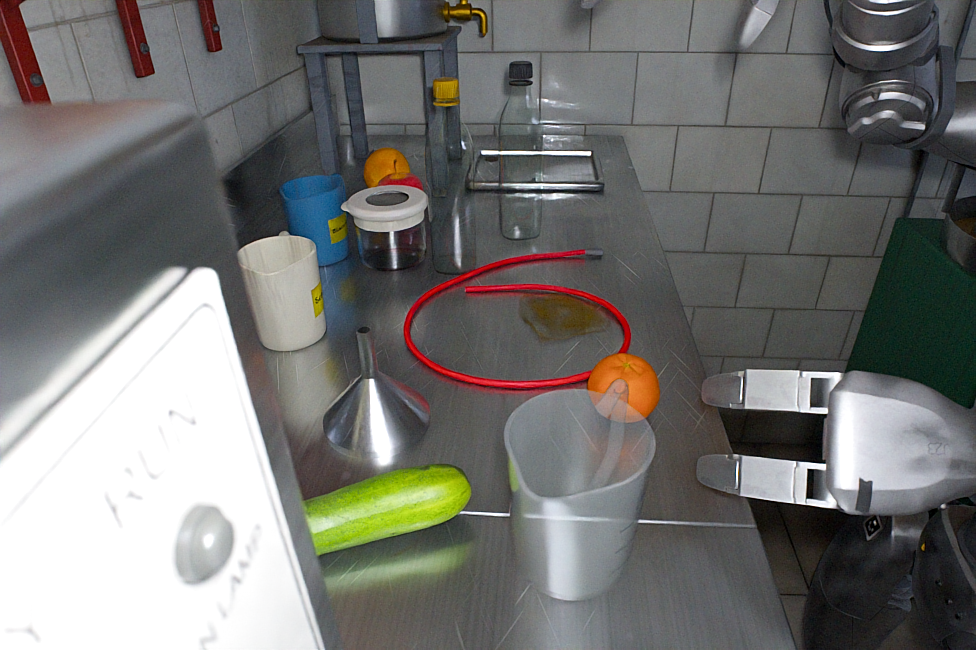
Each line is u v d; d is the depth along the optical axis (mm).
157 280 113
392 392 536
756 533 448
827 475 368
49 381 87
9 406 80
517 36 1269
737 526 456
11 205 82
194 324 117
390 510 429
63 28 591
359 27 932
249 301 151
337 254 836
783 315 1557
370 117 1384
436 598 410
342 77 1342
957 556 556
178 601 113
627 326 678
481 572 427
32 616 79
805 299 1528
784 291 1521
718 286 1530
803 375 394
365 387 529
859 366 1443
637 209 982
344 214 828
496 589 415
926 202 1371
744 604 400
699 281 1528
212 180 131
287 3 1115
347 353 657
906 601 731
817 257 1466
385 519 429
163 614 109
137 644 101
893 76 456
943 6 1164
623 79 1296
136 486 101
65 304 90
